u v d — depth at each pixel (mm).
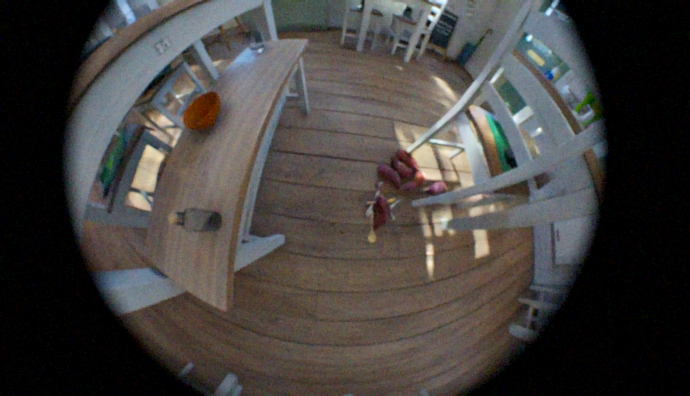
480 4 781
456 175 766
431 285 474
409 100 1036
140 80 99
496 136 350
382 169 690
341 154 779
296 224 606
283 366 229
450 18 1065
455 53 1688
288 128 834
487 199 464
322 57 1240
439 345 266
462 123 417
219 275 153
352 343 336
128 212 204
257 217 601
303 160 750
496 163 297
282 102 726
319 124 859
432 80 1256
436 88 1190
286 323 375
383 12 1401
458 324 318
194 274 141
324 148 789
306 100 782
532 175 138
